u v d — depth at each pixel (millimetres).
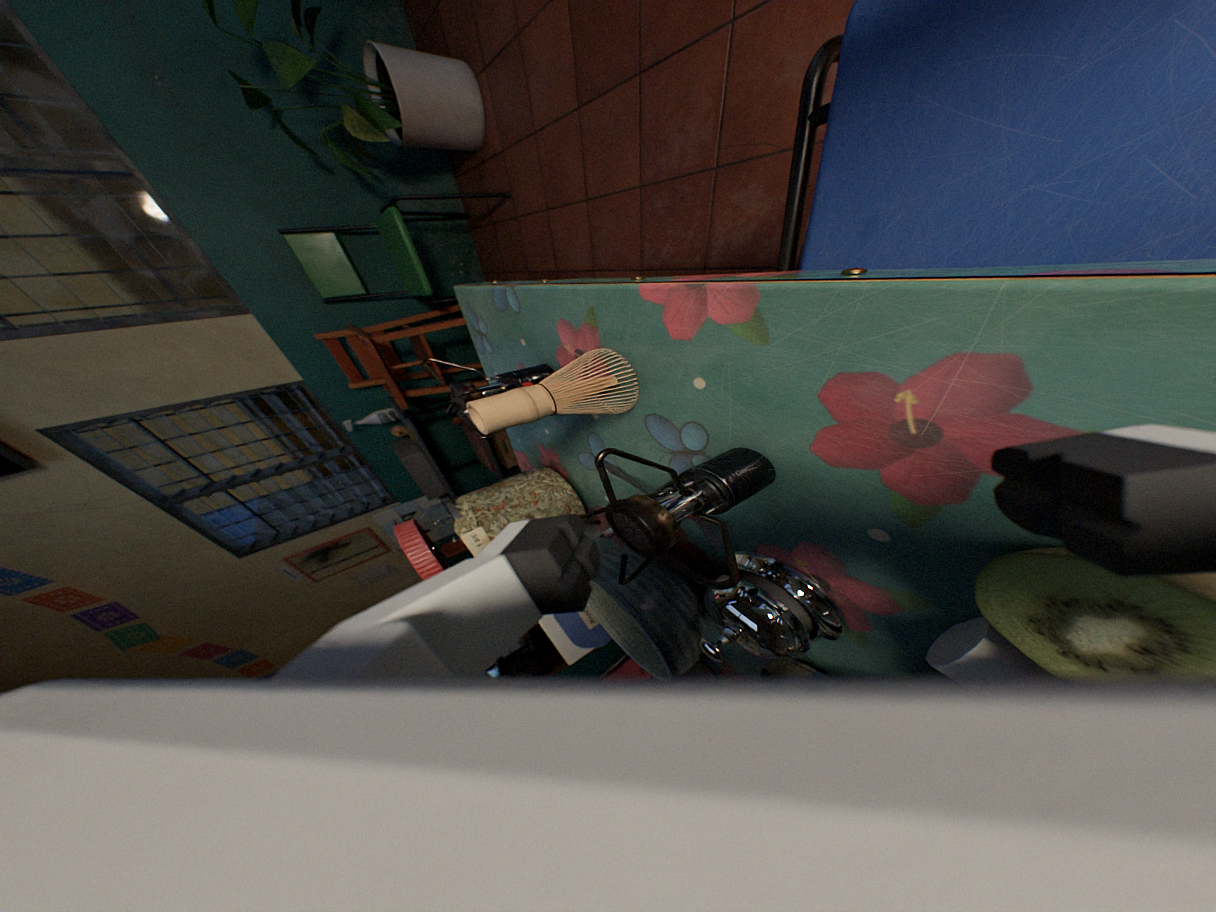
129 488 1645
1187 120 192
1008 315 98
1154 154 203
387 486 2372
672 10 706
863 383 134
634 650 330
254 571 2179
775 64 632
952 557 142
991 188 252
